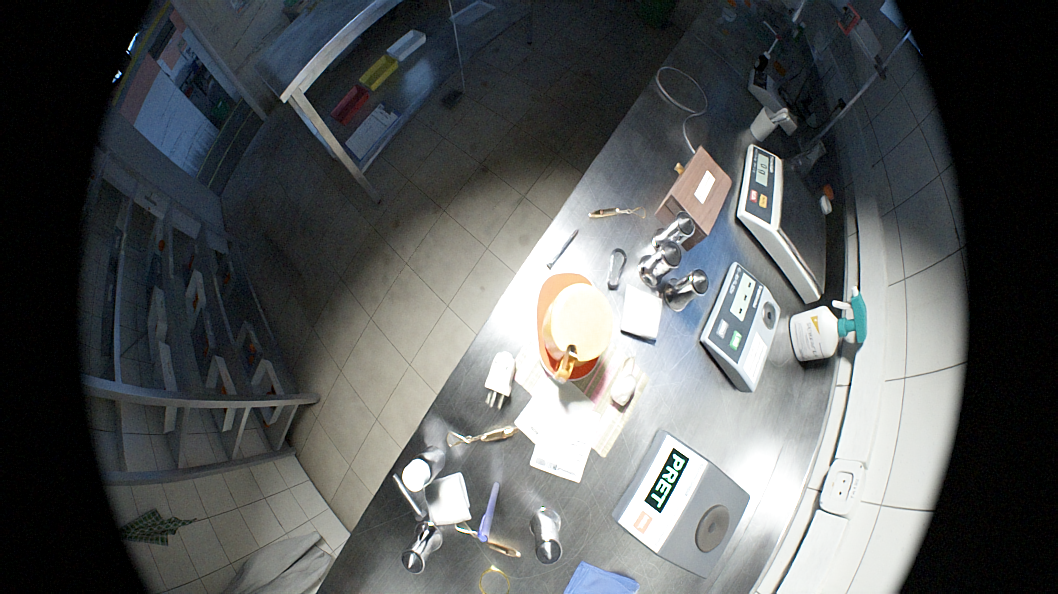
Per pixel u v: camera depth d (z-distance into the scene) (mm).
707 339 395
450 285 1369
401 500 373
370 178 1503
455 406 404
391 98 1291
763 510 328
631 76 1662
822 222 392
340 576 333
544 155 1508
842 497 153
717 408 395
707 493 301
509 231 1419
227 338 797
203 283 854
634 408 400
